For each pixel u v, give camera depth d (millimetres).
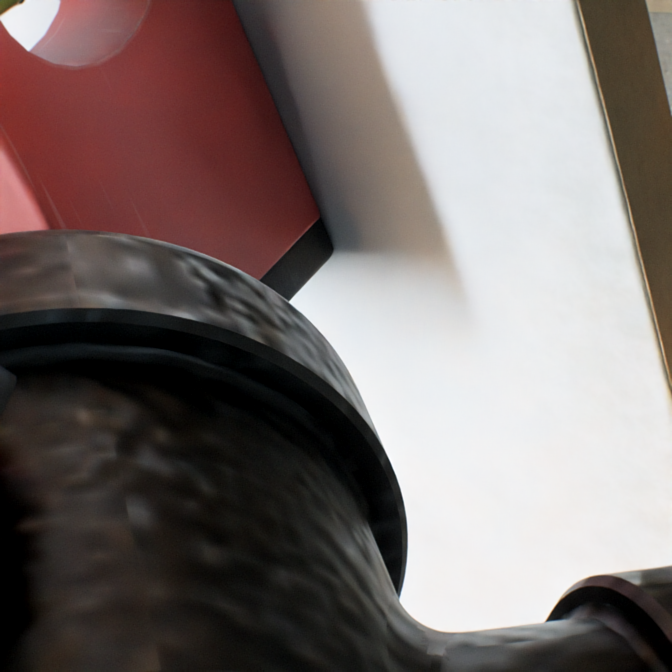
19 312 87
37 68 214
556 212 233
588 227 231
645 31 222
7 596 72
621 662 82
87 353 89
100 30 233
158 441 84
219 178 246
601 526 280
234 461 85
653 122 227
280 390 94
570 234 235
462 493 300
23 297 88
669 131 232
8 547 75
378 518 103
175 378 90
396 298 271
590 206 228
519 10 211
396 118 240
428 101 233
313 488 89
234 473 84
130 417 85
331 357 102
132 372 89
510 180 234
